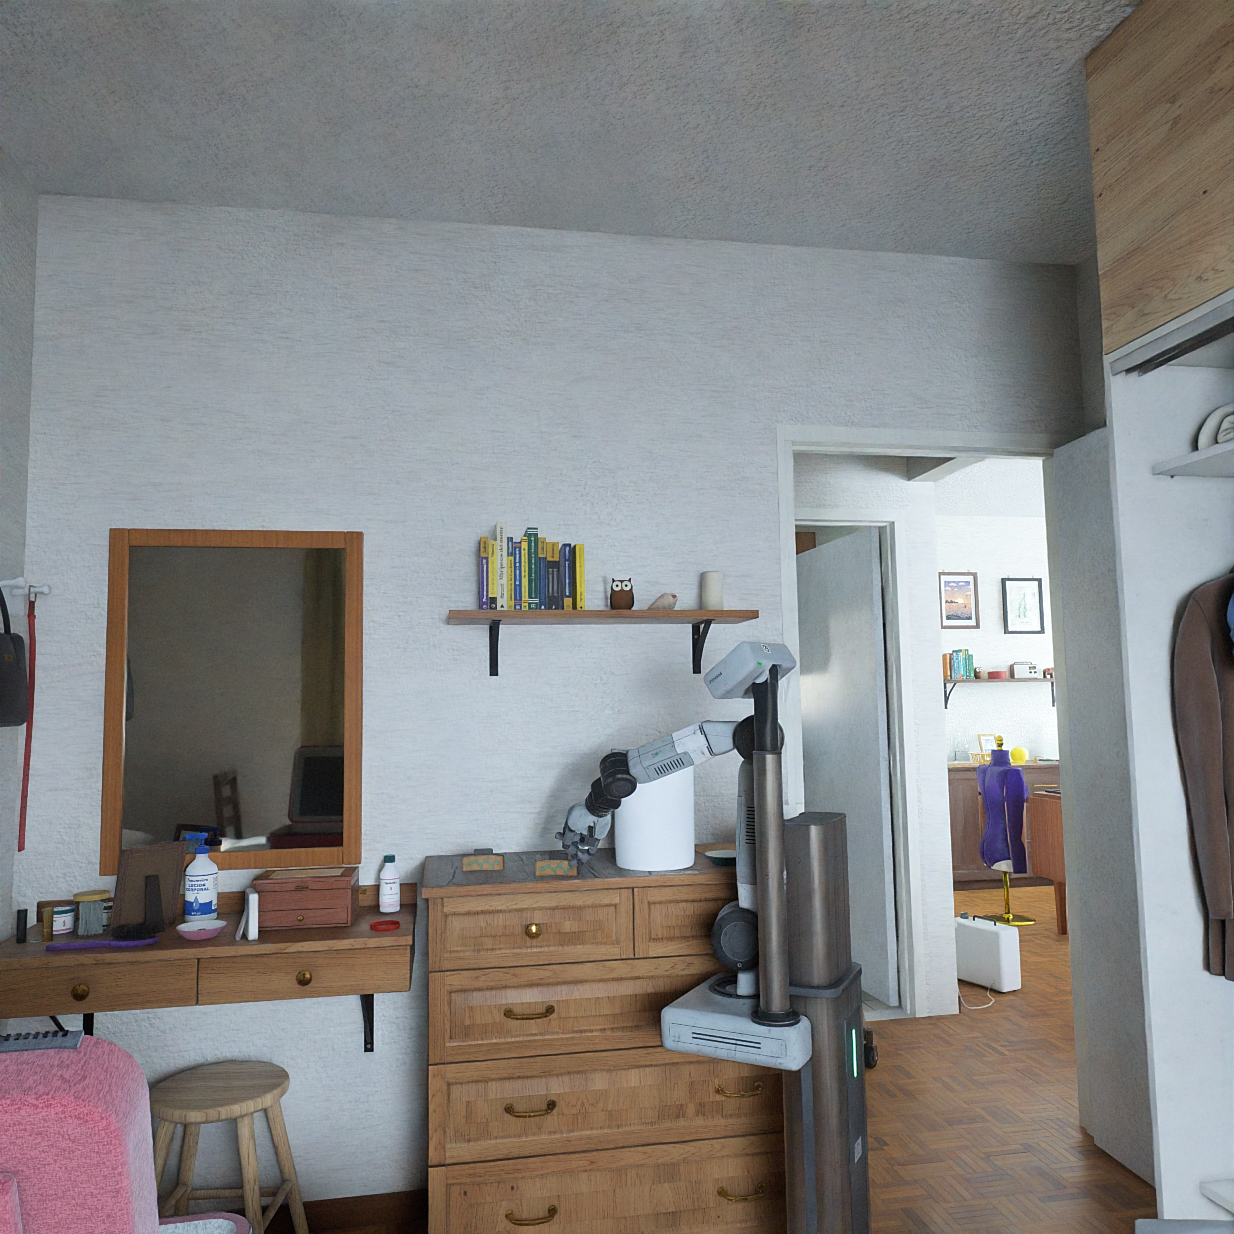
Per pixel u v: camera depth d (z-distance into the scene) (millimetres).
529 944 2136
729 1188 2158
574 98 2178
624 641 2704
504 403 2705
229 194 2558
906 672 4092
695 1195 2143
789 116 2260
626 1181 2123
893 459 4175
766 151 2402
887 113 2255
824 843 1824
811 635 4860
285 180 2495
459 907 2109
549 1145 2097
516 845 2601
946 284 2983
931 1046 3629
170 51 2000
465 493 2663
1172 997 1886
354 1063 2480
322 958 2142
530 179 2511
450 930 2109
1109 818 2723
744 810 1947
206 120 2236
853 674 4418
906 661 4096
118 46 1982
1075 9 1924
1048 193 2627
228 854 2450
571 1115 2113
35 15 1890
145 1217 544
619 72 2092
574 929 2149
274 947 2118
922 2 1897
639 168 2468
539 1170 2089
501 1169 2076
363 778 2547
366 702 2566
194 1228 969
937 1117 3014
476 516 2662
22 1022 2356
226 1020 2436
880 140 2363
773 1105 2198
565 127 2287
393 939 2163
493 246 2740
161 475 2527
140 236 2572
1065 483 2924
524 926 2131
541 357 2735
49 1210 504
